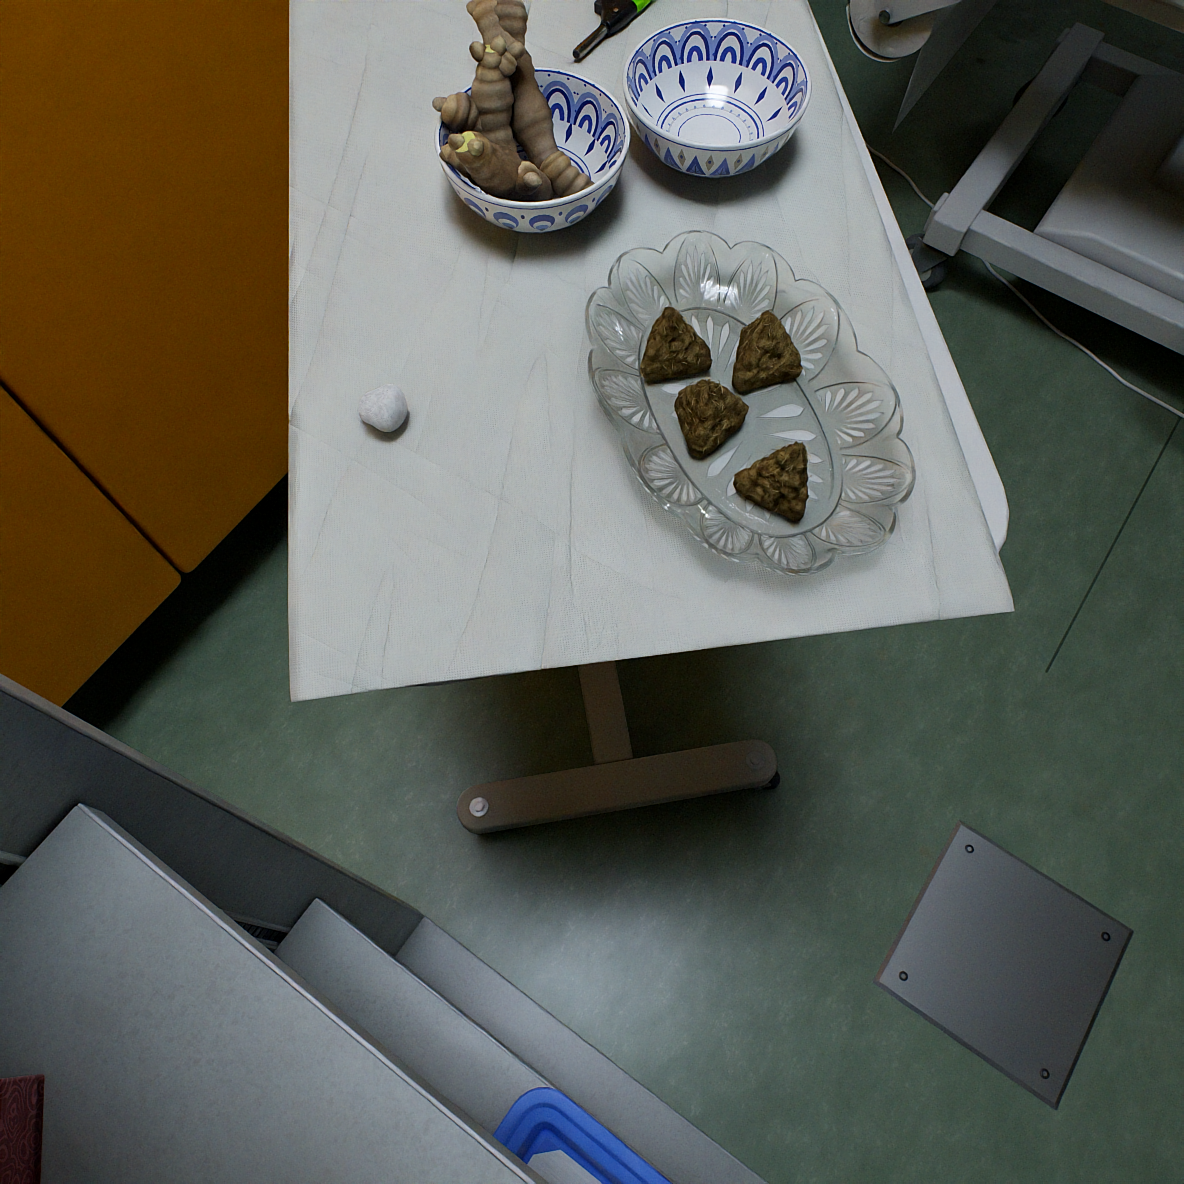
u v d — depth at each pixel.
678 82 0.615
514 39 0.553
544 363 0.543
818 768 1.349
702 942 1.252
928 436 0.522
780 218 0.589
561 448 0.519
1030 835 1.309
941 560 0.490
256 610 1.452
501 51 0.533
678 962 1.242
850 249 0.578
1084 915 1.263
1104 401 1.610
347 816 1.321
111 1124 0.336
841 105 0.631
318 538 0.496
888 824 1.316
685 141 0.549
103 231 0.869
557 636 0.473
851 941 1.252
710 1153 1.008
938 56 1.465
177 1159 0.332
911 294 0.565
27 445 0.926
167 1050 0.346
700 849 1.302
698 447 0.502
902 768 1.348
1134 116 1.615
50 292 0.857
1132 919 1.263
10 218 0.788
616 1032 1.208
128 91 0.816
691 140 0.549
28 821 0.366
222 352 1.086
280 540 1.502
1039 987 1.226
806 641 1.429
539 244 0.580
